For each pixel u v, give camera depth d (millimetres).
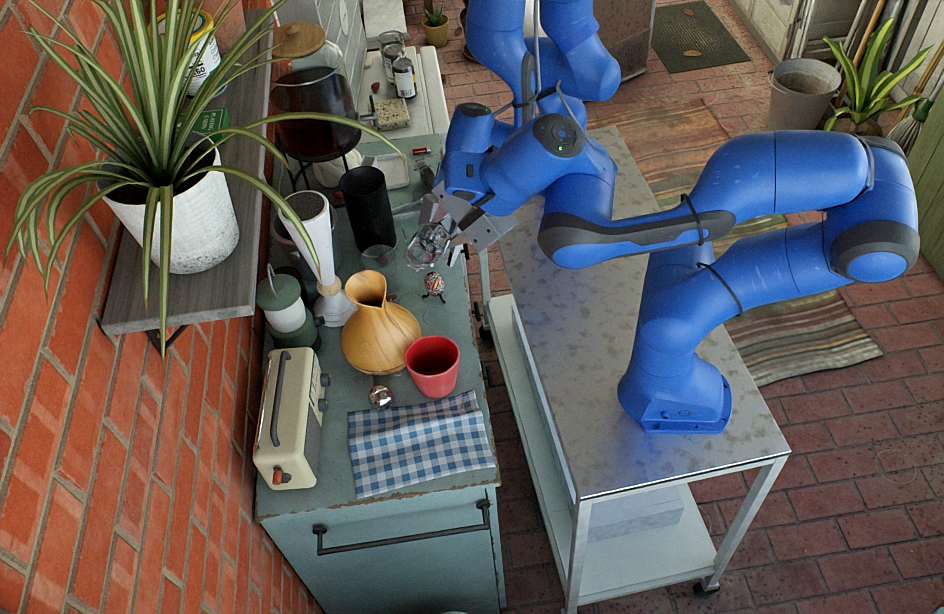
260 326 1639
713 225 959
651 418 1450
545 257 1759
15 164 750
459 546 1620
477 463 1405
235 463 1317
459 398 1500
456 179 1055
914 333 2579
